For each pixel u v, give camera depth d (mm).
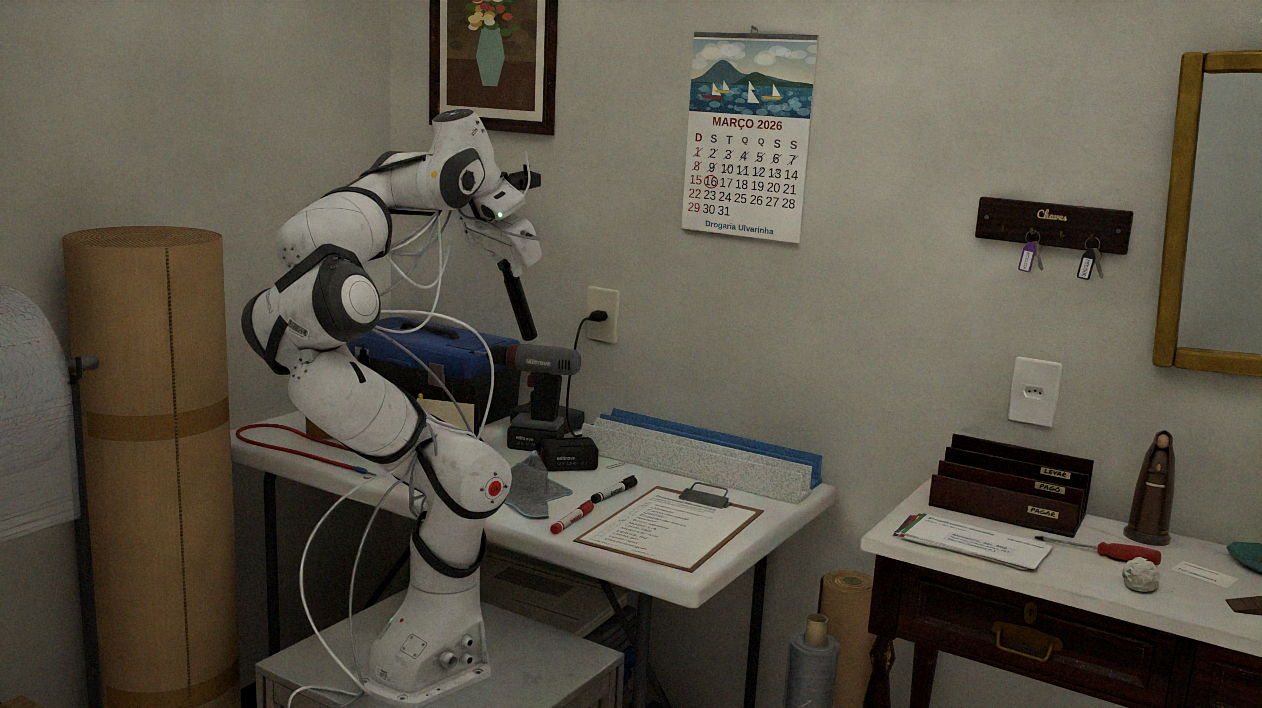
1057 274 2009
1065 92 1948
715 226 2345
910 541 1869
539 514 2041
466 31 2596
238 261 2464
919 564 1832
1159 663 1682
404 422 1614
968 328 2112
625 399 2558
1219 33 1810
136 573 2080
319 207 1594
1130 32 1877
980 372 2115
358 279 1520
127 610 2098
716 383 2423
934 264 2124
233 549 2235
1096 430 2022
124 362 1984
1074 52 1929
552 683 1767
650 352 2499
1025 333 2057
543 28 2483
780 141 2236
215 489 2136
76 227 2131
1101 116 1924
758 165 2270
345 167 2684
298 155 2556
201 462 2093
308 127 2567
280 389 2628
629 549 1920
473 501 1646
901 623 1895
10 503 2111
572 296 2585
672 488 2227
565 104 2500
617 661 1853
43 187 2063
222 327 2111
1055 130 1967
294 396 1540
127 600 2093
